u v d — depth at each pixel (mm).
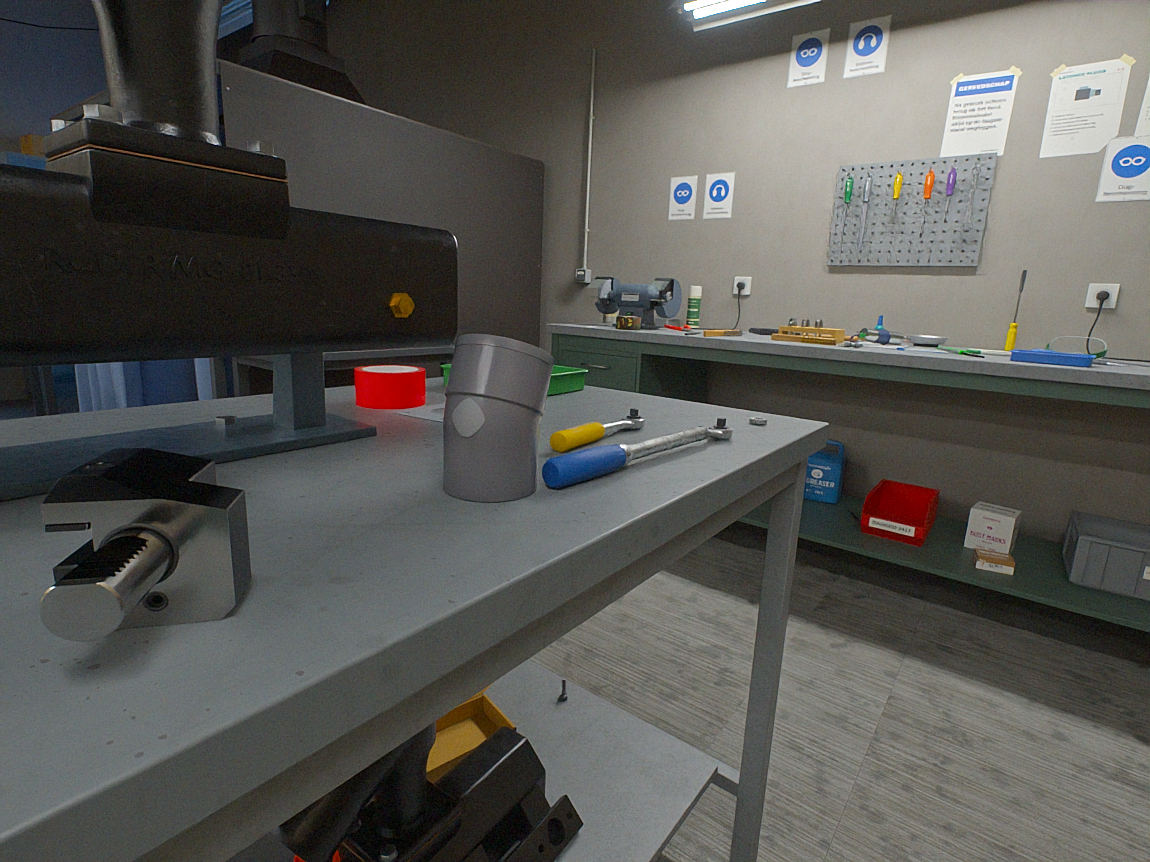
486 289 3237
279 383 695
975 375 1775
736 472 657
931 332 2456
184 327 424
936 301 2430
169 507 300
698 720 1483
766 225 2799
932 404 2490
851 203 2553
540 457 666
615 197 3270
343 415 834
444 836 789
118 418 755
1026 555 2129
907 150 2417
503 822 880
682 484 592
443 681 375
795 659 1759
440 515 481
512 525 467
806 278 2724
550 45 3387
